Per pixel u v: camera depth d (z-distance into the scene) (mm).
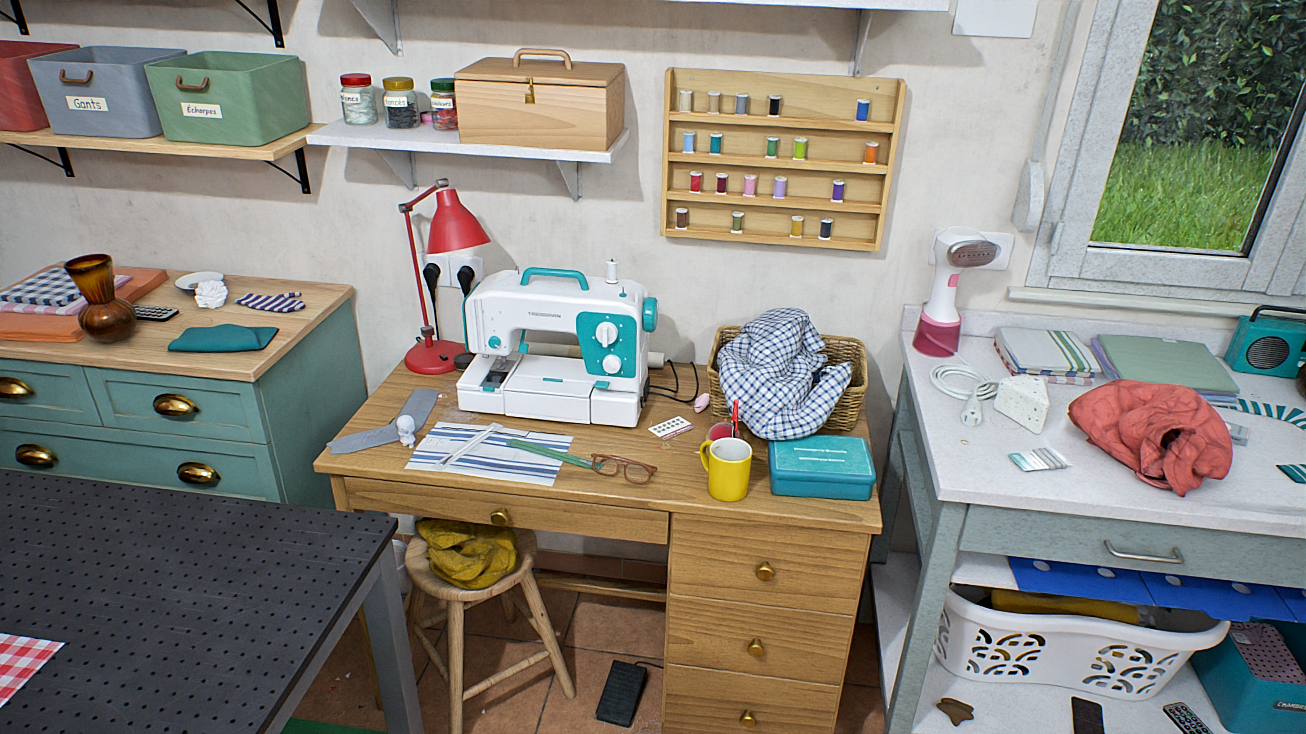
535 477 1617
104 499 1457
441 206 1688
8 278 2248
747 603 1667
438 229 1676
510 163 1892
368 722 1996
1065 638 1749
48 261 2203
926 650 1625
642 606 2345
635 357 1701
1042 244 1807
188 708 1089
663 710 1877
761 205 1799
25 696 1100
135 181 2052
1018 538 1454
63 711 1081
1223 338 1826
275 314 1921
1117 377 1689
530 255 1994
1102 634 1688
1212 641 1661
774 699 1784
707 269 1946
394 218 1999
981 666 1826
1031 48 1629
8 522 1398
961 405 1640
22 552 1336
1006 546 1466
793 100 1732
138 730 1059
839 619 1650
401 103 1714
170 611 1235
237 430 1787
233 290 2031
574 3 1710
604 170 1869
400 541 2261
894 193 1801
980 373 1727
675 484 1610
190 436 1820
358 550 1359
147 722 1070
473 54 1788
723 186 1808
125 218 2107
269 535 1385
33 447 1892
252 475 1854
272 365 1761
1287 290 1749
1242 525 1359
